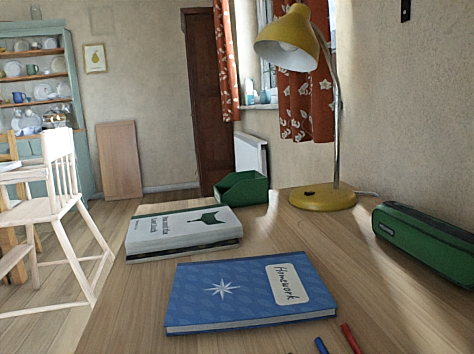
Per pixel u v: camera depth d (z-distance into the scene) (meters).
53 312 1.379
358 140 0.766
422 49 0.508
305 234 0.487
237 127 2.597
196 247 0.456
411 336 0.251
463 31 0.425
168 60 3.201
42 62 2.935
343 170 0.864
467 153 0.444
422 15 0.497
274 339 0.266
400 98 0.585
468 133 0.439
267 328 0.282
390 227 0.408
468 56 0.423
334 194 0.617
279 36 0.483
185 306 0.303
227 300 0.310
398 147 0.611
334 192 0.629
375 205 0.587
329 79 0.765
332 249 0.429
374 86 0.667
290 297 0.306
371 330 0.264
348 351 0.243
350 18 0.720
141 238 0.449
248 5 2.122
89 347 0.265
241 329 0.283
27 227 1.425
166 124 3.360
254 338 0.270
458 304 0.283
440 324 0.260
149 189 3.482
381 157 0.675
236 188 0.631
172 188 3.529
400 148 0.605
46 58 2.934
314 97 0.781
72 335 1.220
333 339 0.259
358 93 0.737
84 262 1.887
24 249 1.412
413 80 0.542
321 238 0.467
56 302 1.460
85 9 2.921
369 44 0.661
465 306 0.279
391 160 0.640
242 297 0.313
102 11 2.957
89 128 3.212
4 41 2.822
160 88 3.256
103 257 1.503
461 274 0.298
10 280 1.687
